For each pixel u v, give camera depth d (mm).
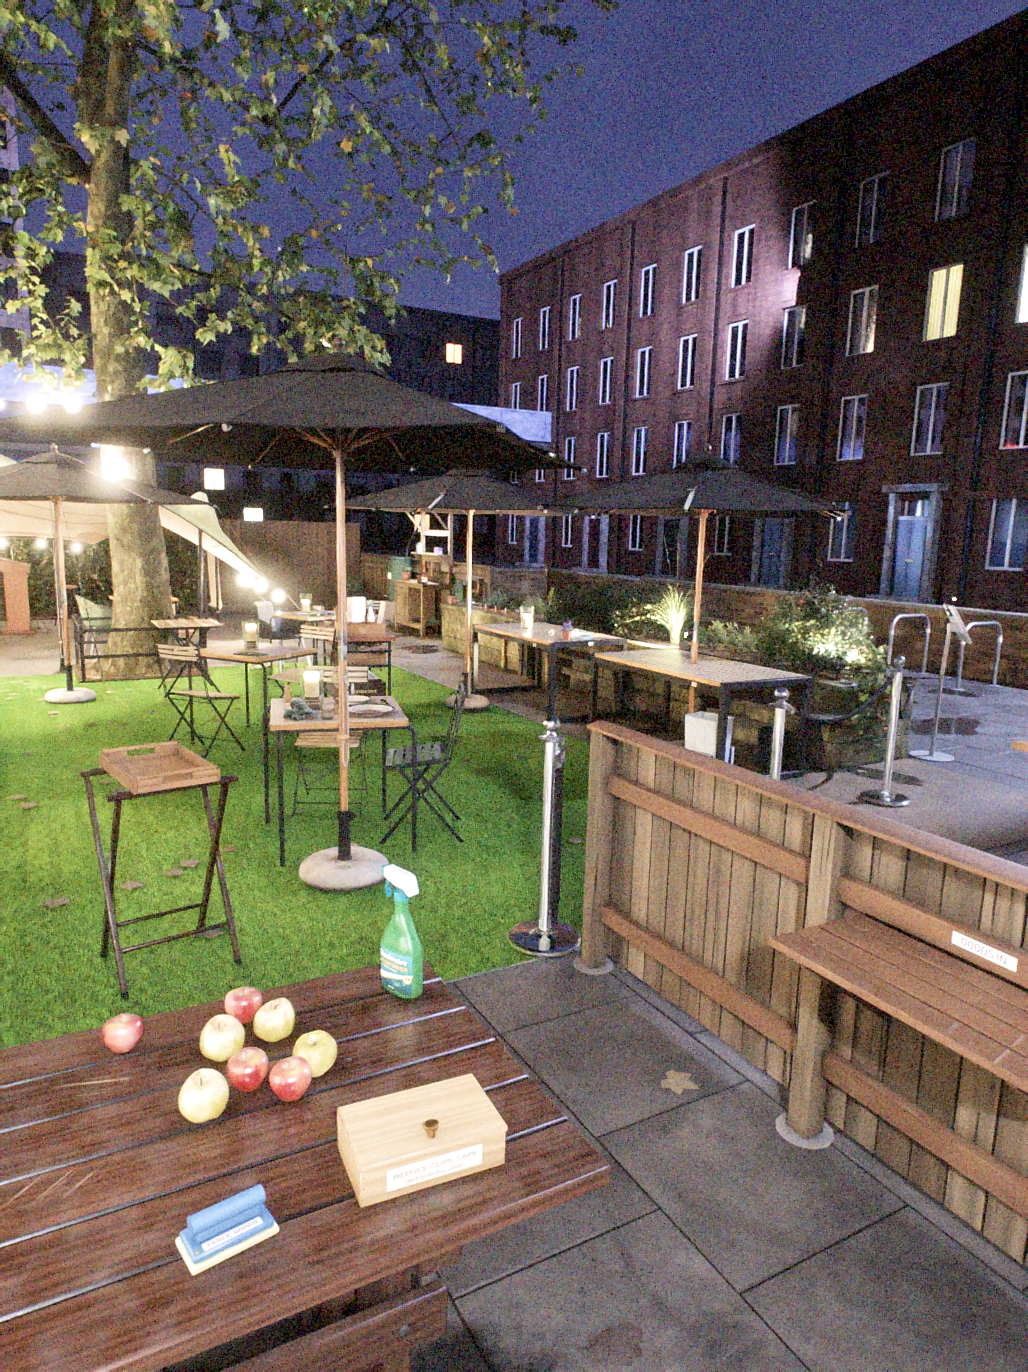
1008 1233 2105
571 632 8146
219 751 6794
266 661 6706
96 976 3378
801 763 6455
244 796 5664
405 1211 1271
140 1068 1586
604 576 18451
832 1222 2264
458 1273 2076
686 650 8249
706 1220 2259
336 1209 1271
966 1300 2041
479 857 4709
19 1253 1181
